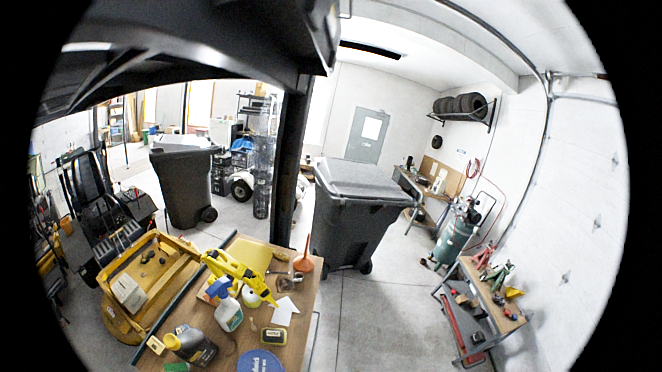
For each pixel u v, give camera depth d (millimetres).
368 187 1408
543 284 556
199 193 1720
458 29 1005
